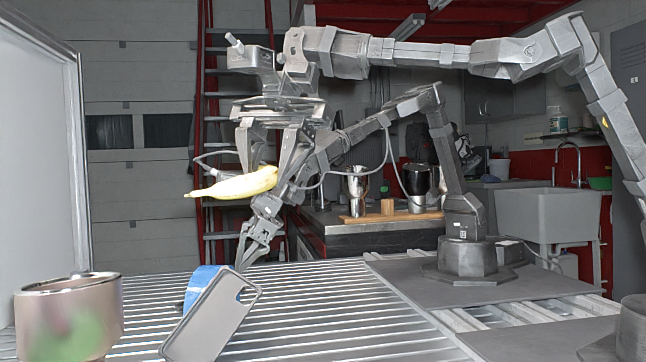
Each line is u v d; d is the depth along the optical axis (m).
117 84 4.164
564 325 0.640
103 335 0.514
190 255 4.339
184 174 4.302
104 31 4.128
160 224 4.278
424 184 1.497
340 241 1.430
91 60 4.116
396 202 2.156
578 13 0.459
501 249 0.974
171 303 0.964
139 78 4.197
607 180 2.492
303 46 0.573
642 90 2.147
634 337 0.468
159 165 4.257
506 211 3.109
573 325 0.639
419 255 1.181
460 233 0.945
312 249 1.729
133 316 0.893
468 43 4.350
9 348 0.746
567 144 3.261
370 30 3.736
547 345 0.575
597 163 2.986
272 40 3.198
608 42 2.850
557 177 3.383
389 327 0.775
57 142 1.122
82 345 0.495
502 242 1.024
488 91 3.775
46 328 0.477
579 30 0.470
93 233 4.171
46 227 1.041
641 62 2.141
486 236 0.965
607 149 2.897
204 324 0.646
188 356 0.620
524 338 0.600
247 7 4.412
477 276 0.893
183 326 0.642
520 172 3.846
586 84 0.490
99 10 4.115
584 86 0.499
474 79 3.999
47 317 0.477
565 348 0.564
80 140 1.185
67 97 1.175
